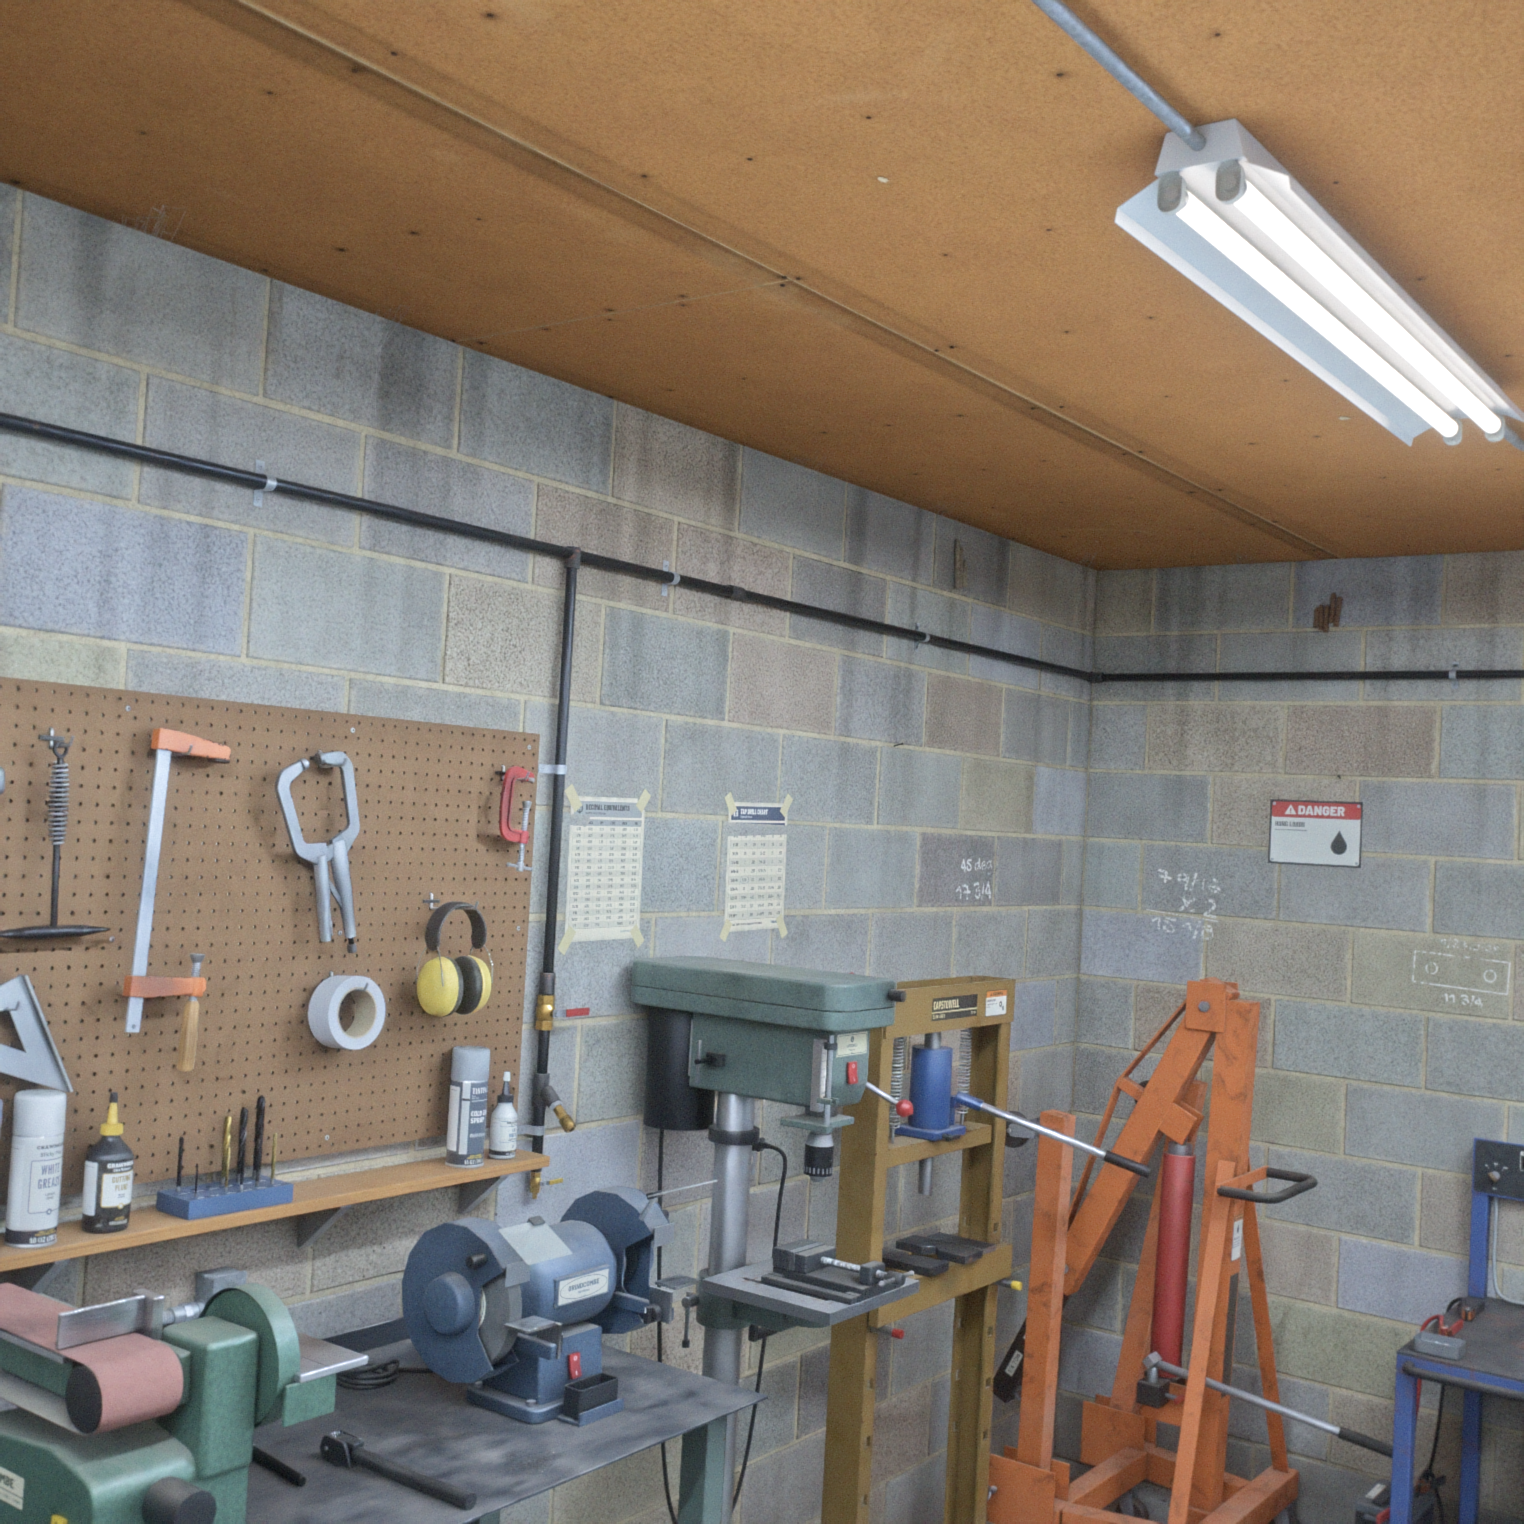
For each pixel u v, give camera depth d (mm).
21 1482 1903
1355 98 1767
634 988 3245
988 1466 3890
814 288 2496
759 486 3619
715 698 3514
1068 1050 4902
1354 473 3509
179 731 2408
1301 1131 4516
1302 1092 4520
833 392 3085
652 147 1999
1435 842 4354
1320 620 4557
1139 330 2609
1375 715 4465
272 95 1910
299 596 2649
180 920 2460
